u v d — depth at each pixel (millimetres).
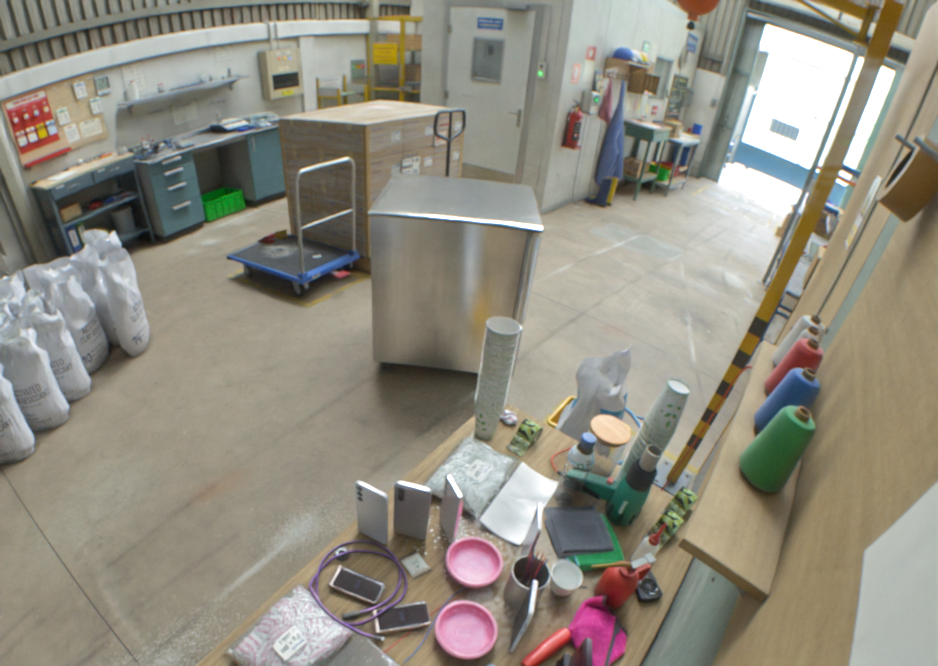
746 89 5158
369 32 4504
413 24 4793
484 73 4437
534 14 2996
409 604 998
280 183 4671
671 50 4406
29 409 2446
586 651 787
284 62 4063
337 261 3287
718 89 5353
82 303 2578
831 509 378
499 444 1288
